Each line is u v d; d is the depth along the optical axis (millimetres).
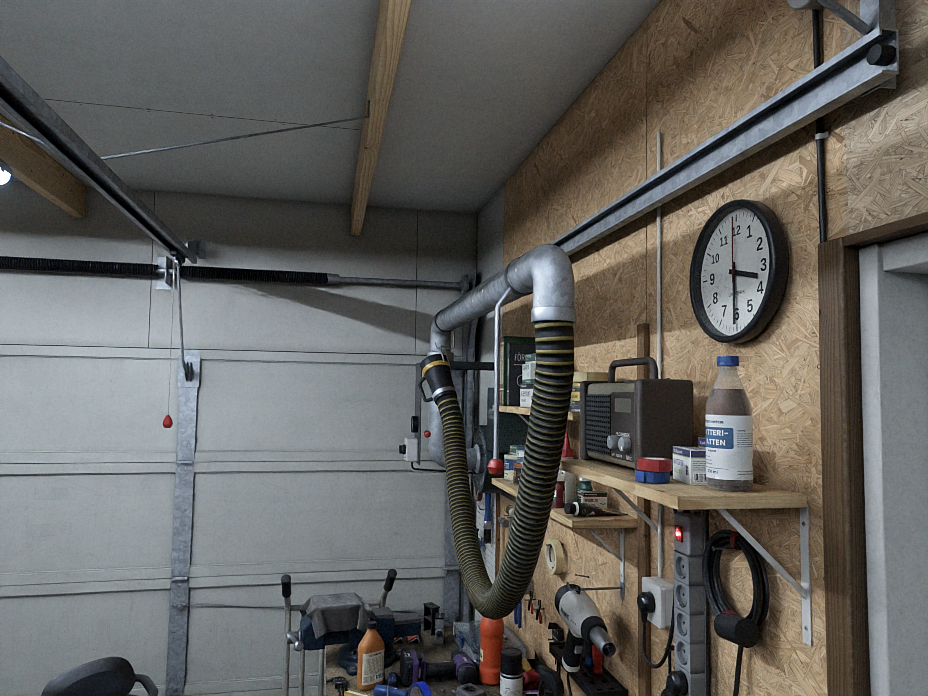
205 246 3050
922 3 842
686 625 1274
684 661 1276
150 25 1644
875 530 902
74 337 2921
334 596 2346
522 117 2145
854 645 908
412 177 2760
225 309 3051
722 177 1251
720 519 1228
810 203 1021
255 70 1861
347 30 1646
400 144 2394
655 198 1419
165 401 2948
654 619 1374
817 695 984
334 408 3091
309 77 1896
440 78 1888
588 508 1553
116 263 2915
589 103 1907
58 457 2840
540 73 1850
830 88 933
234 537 2972
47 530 2827
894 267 893
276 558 3002
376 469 3100
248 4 1545
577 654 1590
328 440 3076
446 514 3151
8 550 2795
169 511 2925
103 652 2846
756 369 1136
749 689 1136
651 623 1472
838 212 965
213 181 2861
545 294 1259
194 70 1869
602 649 1412
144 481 2911
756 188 1150
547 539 2159
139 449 2915
